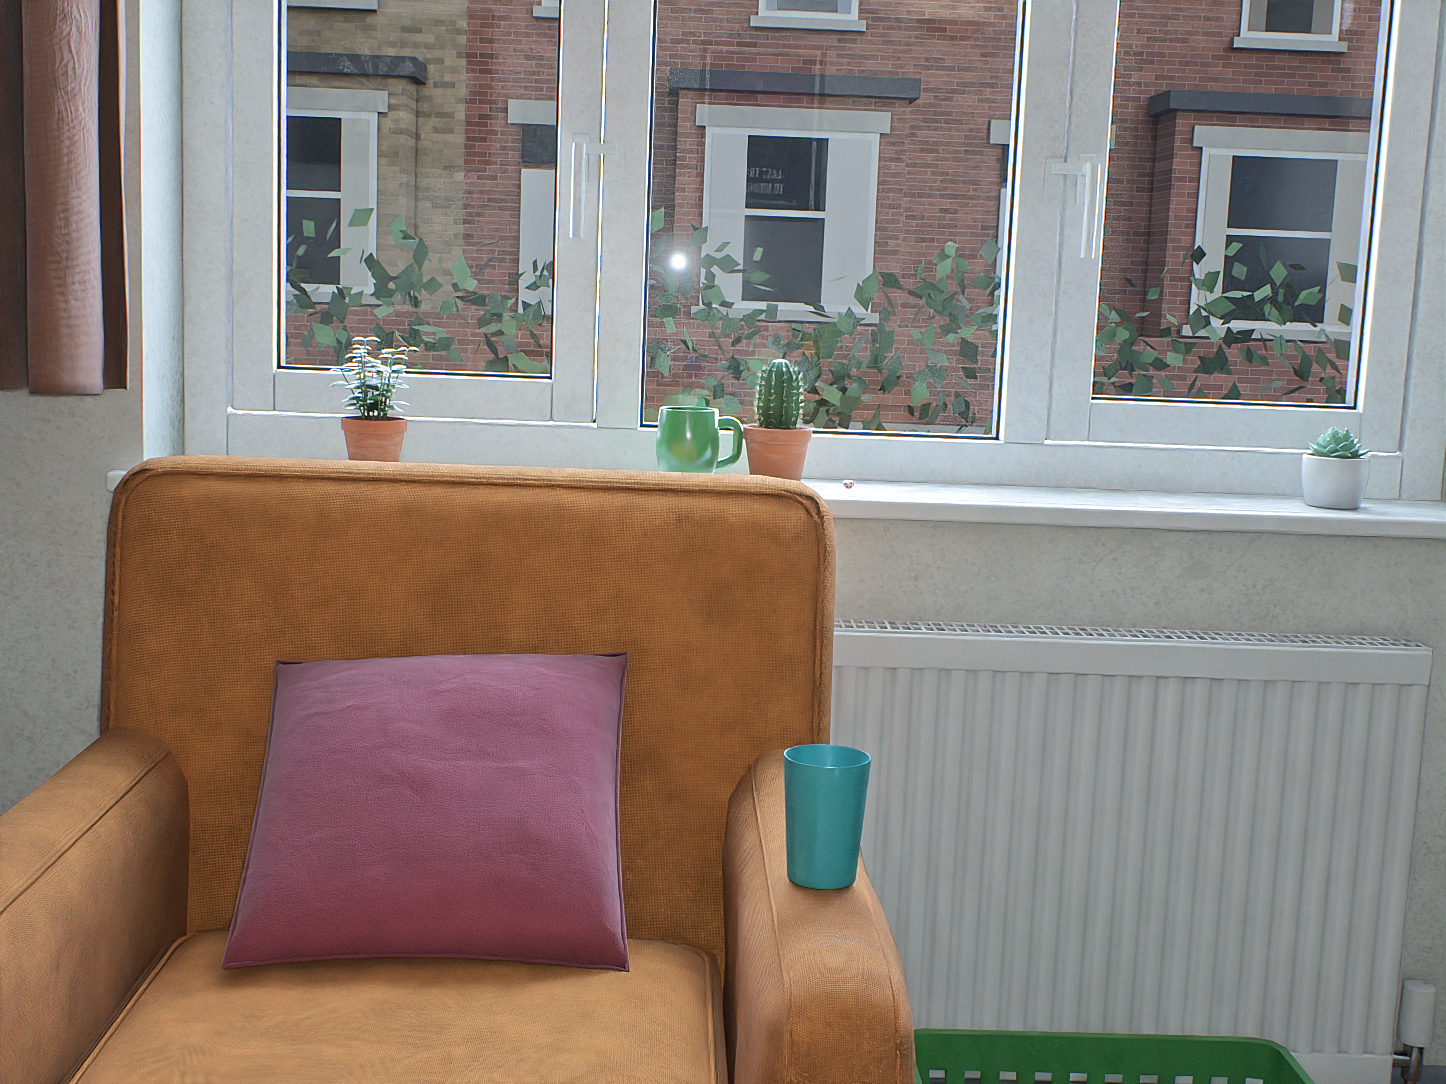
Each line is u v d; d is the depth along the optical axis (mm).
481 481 2000
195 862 1961
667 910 1975
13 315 2023
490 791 1775
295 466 1997
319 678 1893
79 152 1937
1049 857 2214
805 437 2284
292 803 1770
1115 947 2239
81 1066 1557
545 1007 1634
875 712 2181
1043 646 2173
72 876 1608
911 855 2212
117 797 1772
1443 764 2314
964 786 2203
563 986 1676
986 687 2180
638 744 1969
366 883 1712
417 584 1963
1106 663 2178
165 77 2248
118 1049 1544
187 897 1959
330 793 1770
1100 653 2176
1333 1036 2259
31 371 1931
